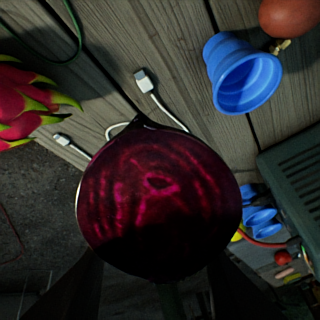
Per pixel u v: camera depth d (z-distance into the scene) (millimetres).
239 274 137
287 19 282
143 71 341
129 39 309
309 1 274
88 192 139
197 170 133
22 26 269
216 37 329
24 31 273
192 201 139
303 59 405
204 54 343
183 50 339
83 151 423
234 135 499
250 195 634
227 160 556
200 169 133
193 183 136
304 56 401
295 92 456
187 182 136
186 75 368
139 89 365
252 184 662
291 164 506
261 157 538
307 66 418
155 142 130
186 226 143
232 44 305
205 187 136
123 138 129
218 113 443
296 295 10893
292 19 281
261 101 330
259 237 747
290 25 286
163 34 316
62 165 1623
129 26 298
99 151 132
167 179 135
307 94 468
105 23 289
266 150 543
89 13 277
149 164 133
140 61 334
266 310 118
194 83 383
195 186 136
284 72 414
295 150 515
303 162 498
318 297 5299
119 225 144
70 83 330
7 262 2318
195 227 144
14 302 2753
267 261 1230
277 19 285
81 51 305
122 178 136
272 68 310
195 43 336
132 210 141
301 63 410
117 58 323
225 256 150
